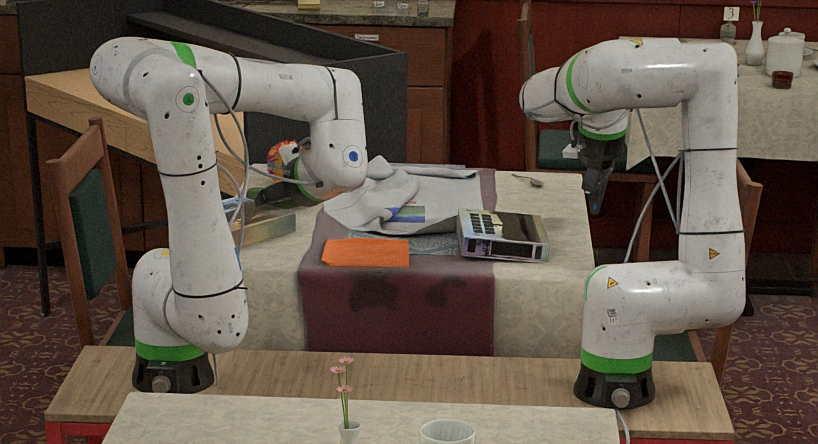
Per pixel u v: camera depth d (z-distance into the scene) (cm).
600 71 299.3
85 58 504.1
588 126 333.1
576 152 360.2
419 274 334.8
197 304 291.2
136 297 308.9
